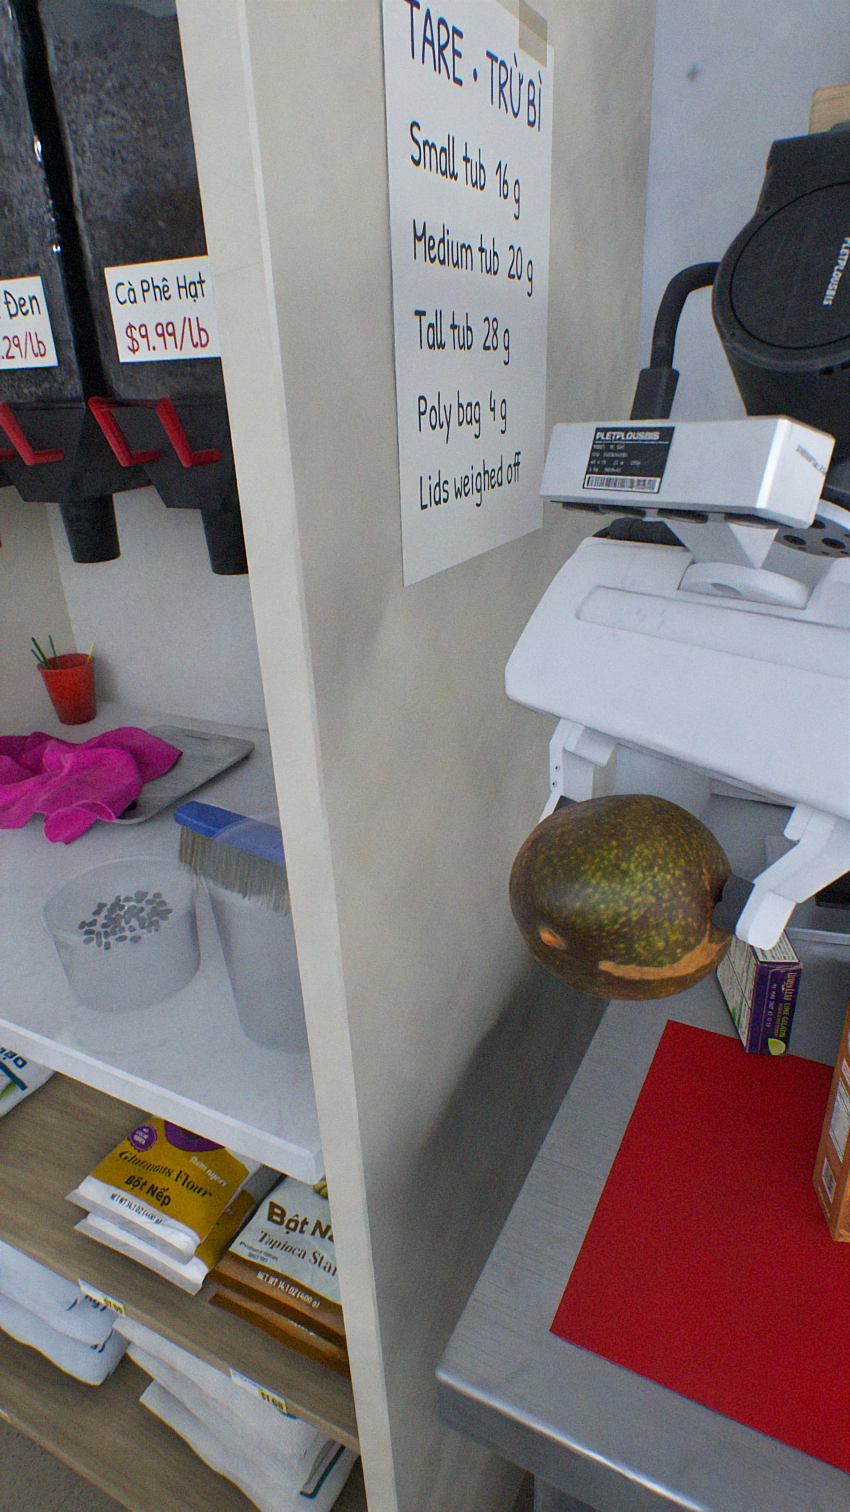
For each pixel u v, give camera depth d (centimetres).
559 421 64.1
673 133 71.7
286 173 34.0
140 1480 103.5
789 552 79.9
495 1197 81.2
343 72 36.1
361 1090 52.7
